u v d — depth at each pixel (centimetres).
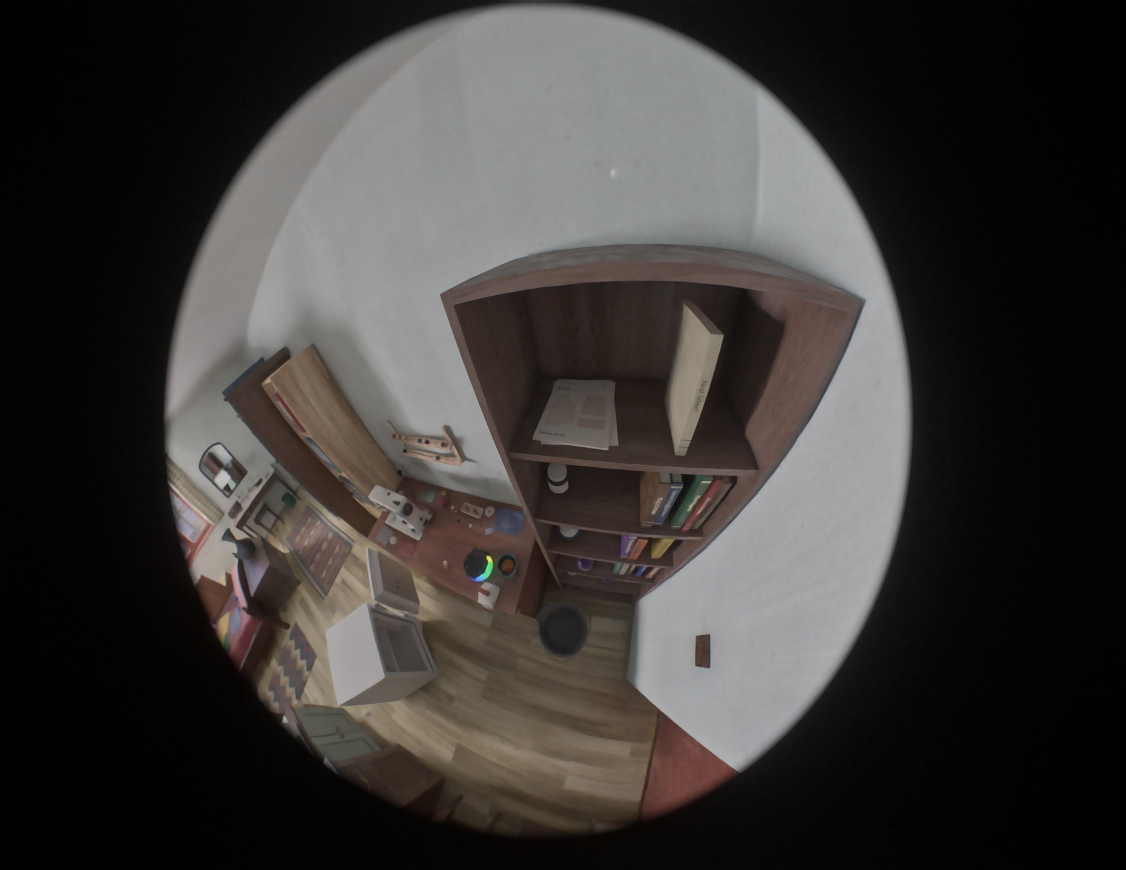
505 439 43.5
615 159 28.4
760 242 26.1
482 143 30.7
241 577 106.4
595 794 45.5
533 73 19.5
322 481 140.3
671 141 22.8
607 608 134.5
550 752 70.4
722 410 40.9
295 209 41.6
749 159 18.5
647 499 50.8
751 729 11.2
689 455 35.6
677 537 50.9
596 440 41.9
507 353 42.4
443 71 19.1
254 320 99.9
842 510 12.2
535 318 52.9
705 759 26.5
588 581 118.7
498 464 107.6
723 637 30.3
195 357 55.6
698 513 44.0
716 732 17.4
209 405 130.0
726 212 27.1
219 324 60.8
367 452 134.0
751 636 22.3
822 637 9.1
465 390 80.8
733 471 31.3
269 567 127.8
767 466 27.0
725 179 23.2
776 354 24.8
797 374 20.2
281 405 93.3
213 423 137.2
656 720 72.3
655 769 46.3
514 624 137.5
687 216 30.9
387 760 47.6
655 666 61.6
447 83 21.2
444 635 134.1
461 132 29.2
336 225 46.4
